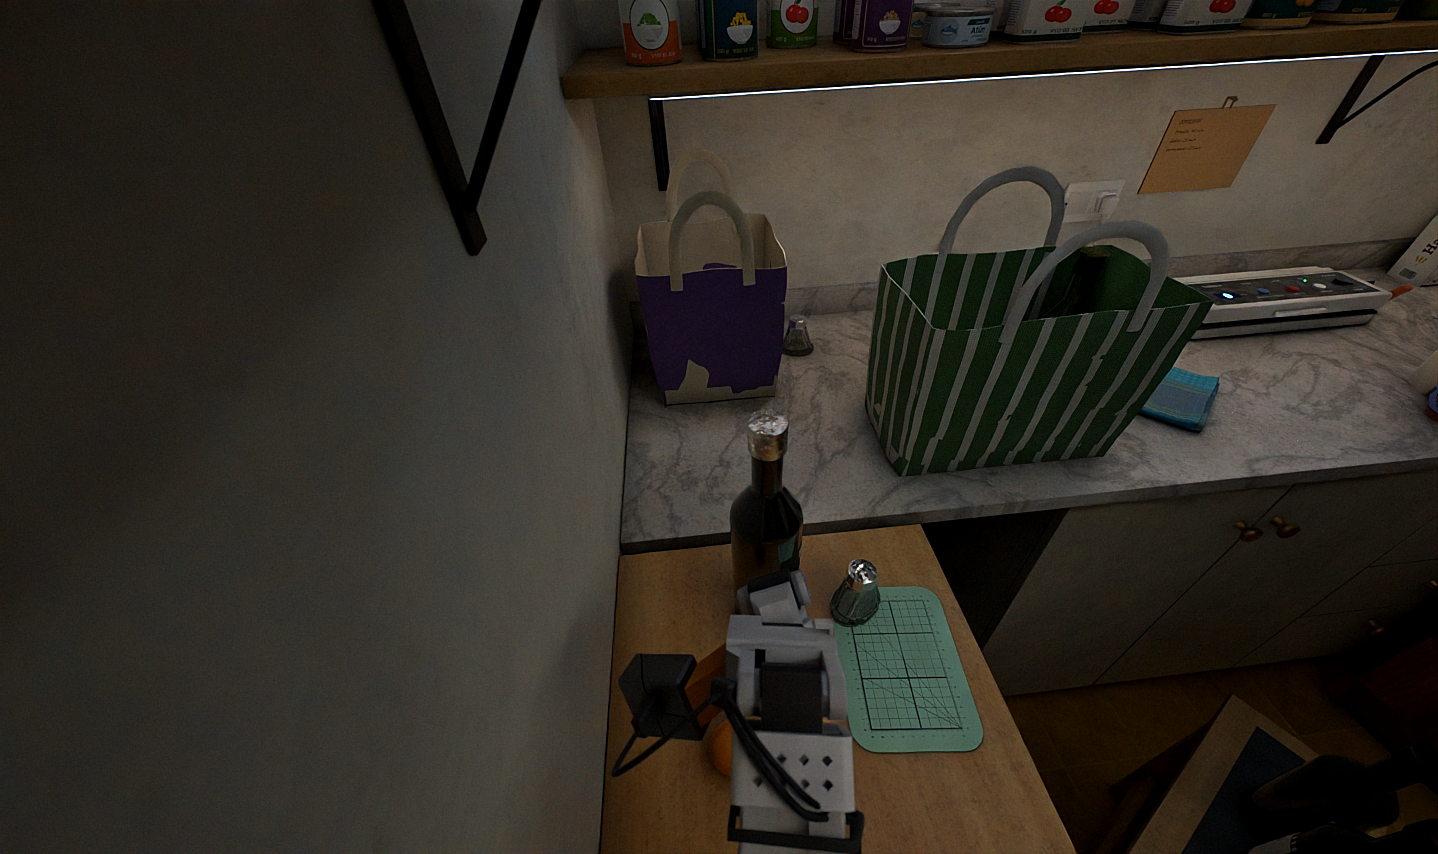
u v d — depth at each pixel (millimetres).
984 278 781
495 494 315
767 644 278
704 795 493
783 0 688
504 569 318
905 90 904
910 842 461
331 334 185
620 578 672
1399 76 971
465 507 275
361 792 178
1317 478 781
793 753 230
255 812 138
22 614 96
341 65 206
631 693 297
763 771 224
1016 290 799
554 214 530
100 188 116
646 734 277
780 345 862
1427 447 791
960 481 775
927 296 790
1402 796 1193
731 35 628
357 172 209
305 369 171
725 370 886
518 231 408
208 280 140
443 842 225
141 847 111
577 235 636
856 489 770
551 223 514
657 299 780
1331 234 1177
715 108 893
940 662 575
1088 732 1314
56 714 99
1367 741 1277
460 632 257
